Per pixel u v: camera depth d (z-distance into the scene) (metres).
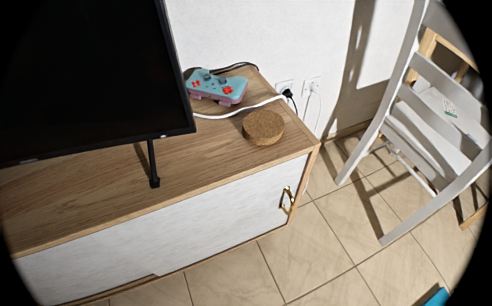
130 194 0.412
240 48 0.649
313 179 1.134
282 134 0.493
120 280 0.676
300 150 0.462
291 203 0.584
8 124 0.325
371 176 1.129
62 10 0.229
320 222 0.991
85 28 0.254
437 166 0.617
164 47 0.298
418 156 0.681
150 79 0.331
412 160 0.708
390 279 0.818
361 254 0.891
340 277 0.841
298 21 0.653
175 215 0.468
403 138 0.718
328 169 1.168
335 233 0.956
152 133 0.416
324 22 0.688
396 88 0.651
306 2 0.615
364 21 0.742
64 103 0.328
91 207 0.396
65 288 0.575
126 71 0.313
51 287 0.540
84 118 0.358
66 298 0.636
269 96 0.580
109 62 0.297
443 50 1.077
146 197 0.407
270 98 0.549
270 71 0.754
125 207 0.395
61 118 0.347
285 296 0.812
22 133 0.348
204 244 0.661
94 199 0.407
